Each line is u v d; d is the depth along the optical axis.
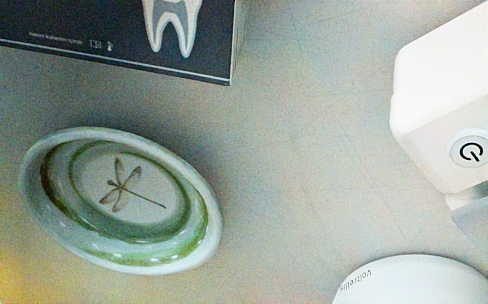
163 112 0.289
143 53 0.231
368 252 0.352
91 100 0.285
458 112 0.211
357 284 0.350
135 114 0.290
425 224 0.333
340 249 0.352
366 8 0.245
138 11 0.218
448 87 0.212
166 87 0.278
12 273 0.388
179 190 0.312
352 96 0.277
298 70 0.268
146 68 0.236
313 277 0.371
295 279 0.374
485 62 0.208
